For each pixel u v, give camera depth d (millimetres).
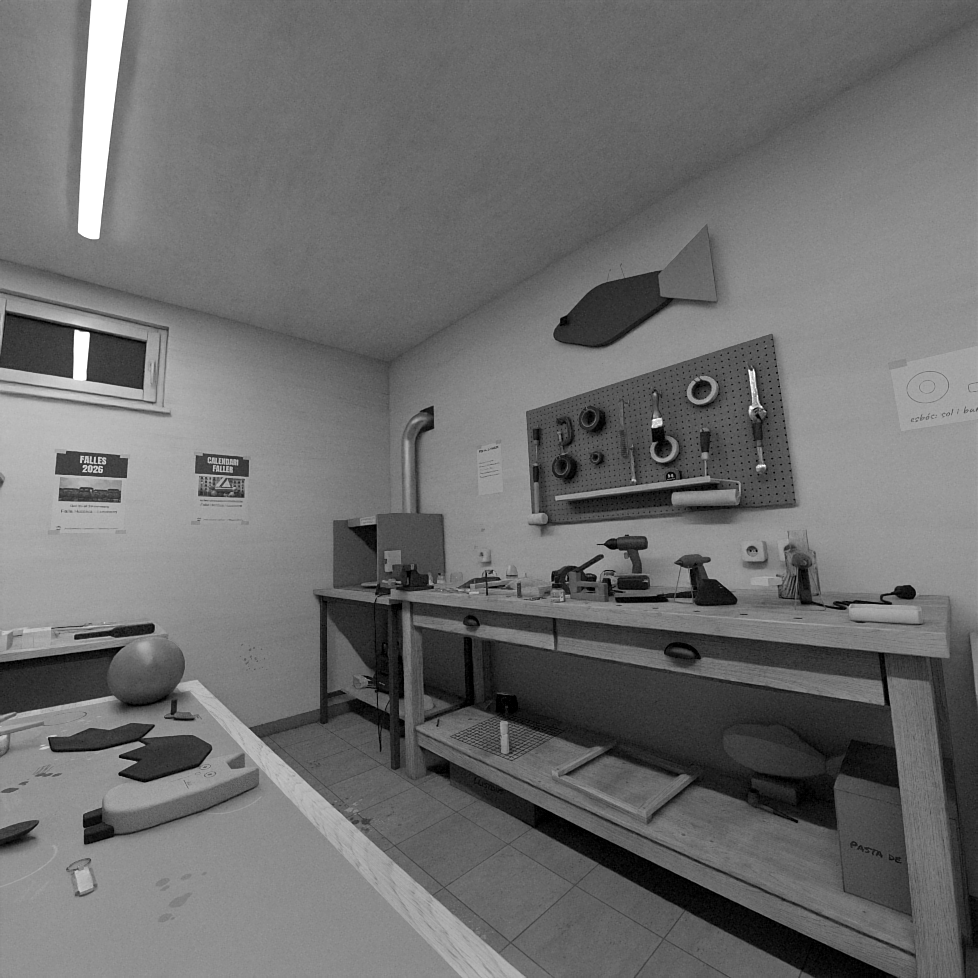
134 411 2457
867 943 924
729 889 1132
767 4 1228
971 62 1258
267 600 2807
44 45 1238
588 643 1480
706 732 1715
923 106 1339
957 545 1246
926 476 1304
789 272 1600
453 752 1958
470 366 2890
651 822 1339
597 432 2137
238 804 582
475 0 1206
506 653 2512
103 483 2325
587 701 2112
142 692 958
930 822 856
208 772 610
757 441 1586
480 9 1229
